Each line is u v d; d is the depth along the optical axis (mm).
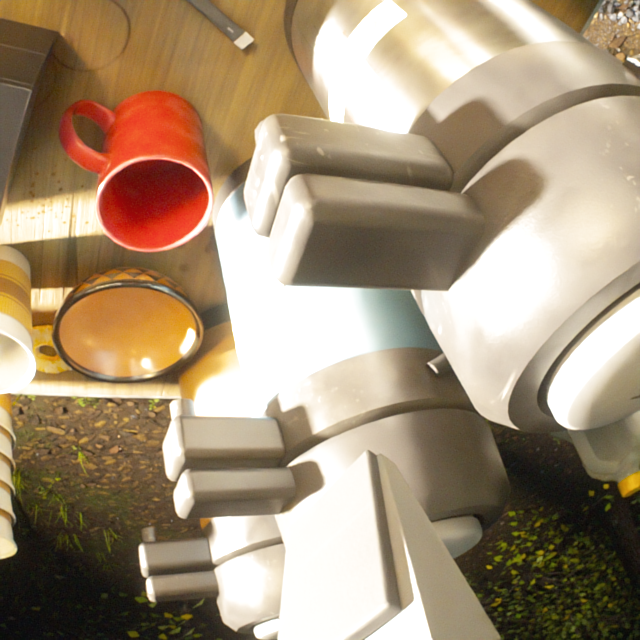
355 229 155
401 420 293
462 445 294
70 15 310
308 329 340
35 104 353
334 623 52
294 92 416
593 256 145
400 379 310
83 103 346
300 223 150
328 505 75
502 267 164
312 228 151
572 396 175
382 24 241
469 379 192
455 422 302
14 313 398
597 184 146
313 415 307
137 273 454
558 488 4548
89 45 333
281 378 335
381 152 174
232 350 550
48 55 302
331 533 68
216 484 279
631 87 167
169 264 521
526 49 184
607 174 146
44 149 385
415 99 210
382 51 235
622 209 140
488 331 171
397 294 360
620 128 151
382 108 229
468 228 168
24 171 393
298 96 420
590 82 166
